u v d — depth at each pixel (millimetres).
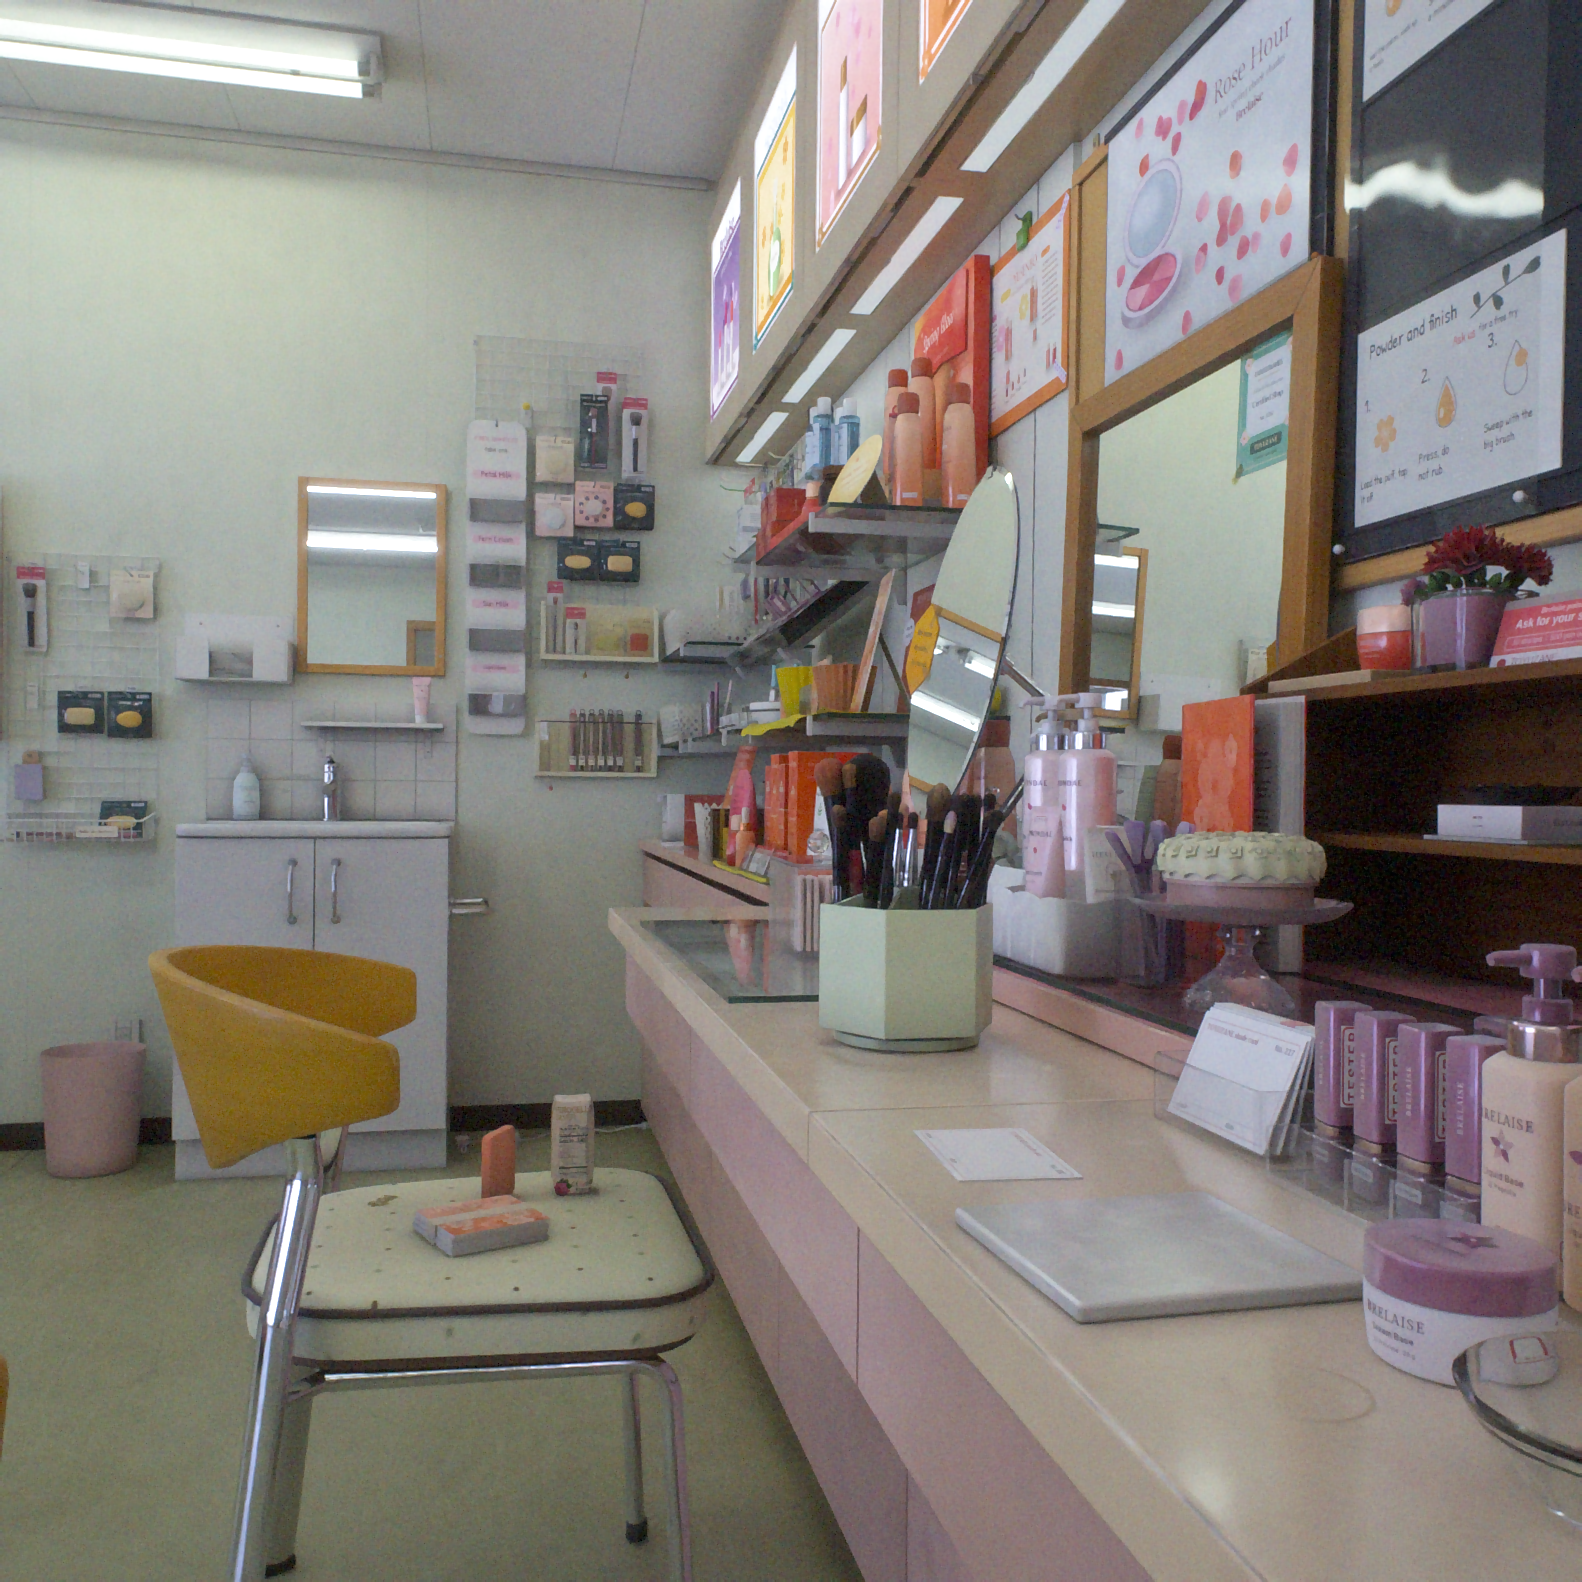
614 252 3825
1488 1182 503
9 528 3530
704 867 2665
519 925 3785
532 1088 3795
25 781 3498
